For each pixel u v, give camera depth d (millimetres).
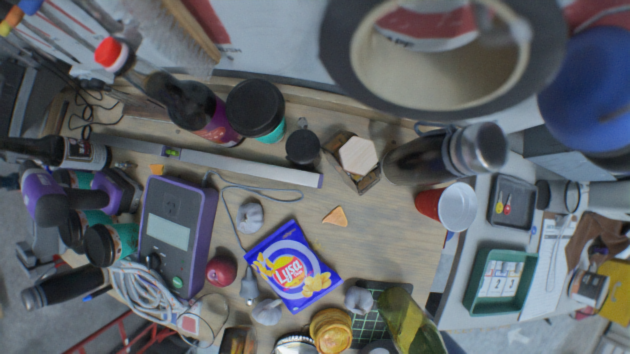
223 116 276
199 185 373
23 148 171
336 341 321
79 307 593
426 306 429
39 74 220
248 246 387
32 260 262
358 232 386
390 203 387
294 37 179
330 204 388
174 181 333
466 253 361
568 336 1180
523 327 1217
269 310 338
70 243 258
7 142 135
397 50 122
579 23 52
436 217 299
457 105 102
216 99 252
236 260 386
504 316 353
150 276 304
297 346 372
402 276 381
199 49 163
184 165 394
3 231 258
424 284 380
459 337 1232
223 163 338
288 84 364
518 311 314
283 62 229
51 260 346
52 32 129
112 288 383
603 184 186
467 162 160
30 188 151
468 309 328
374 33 111
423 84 117
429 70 117
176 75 356
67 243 260
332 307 381
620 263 681
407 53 122
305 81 340
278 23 161
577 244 348
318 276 344
